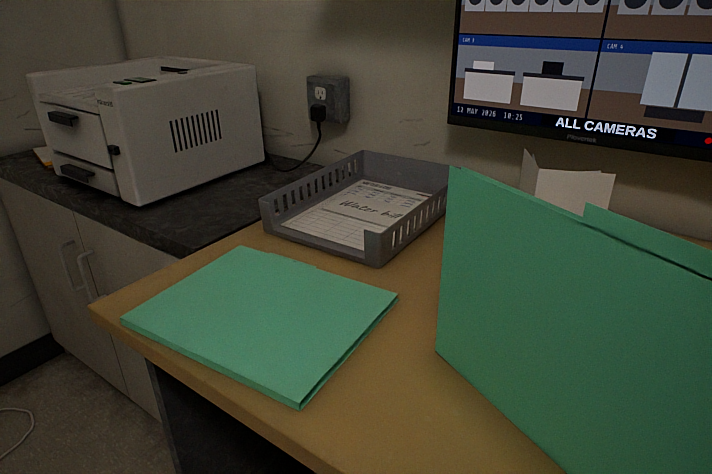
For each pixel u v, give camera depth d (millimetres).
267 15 1213
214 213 1021
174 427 825
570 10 755
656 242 313
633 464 370
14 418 1460
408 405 511
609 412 379
